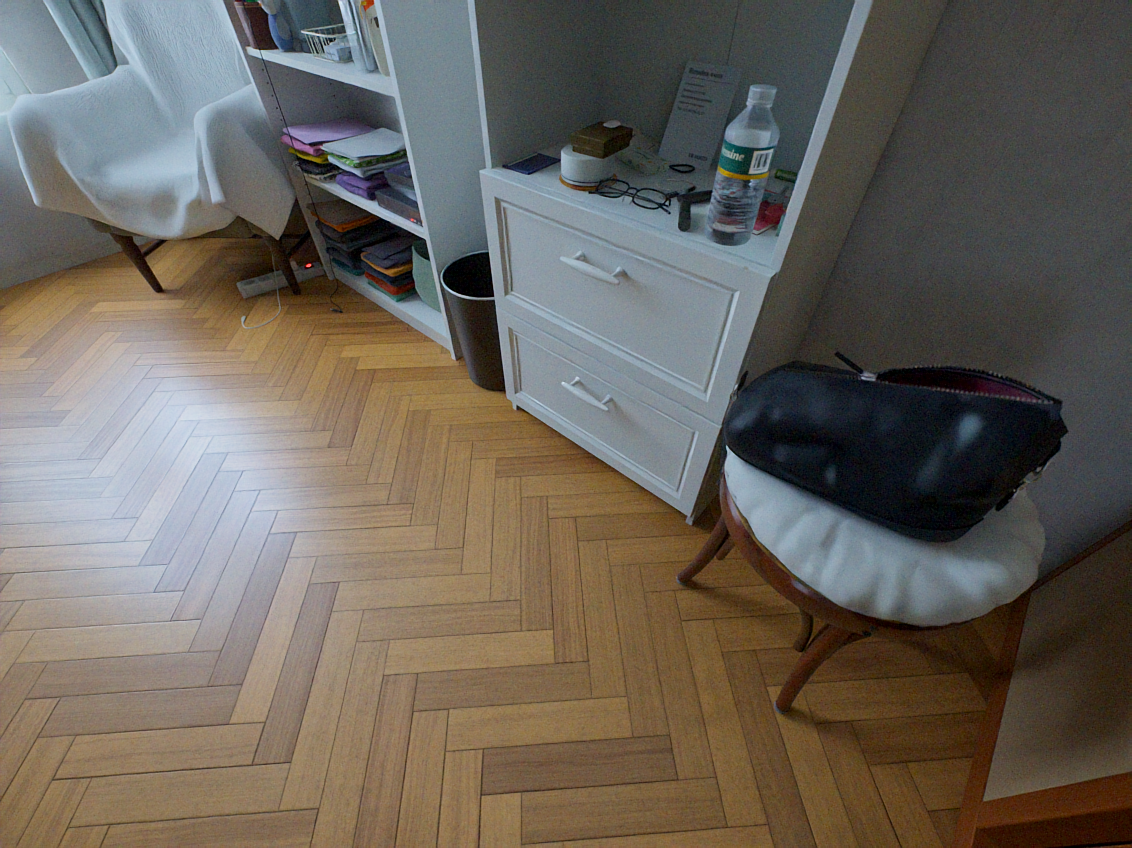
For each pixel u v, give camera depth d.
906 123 0.756
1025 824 0.637
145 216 1.524
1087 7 0.588
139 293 1.817
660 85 0.944
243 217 1.524
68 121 1.444
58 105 1.434
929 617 0.551
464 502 1.172
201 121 1.347
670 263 0.746
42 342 1.612
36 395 1.435
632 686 0.893
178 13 1.561
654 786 0.791
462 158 1.210
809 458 0.625
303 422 1.357
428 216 1.217
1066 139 0.657
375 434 1.325
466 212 1.298
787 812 0.768
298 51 1.311
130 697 0.883
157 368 1.519
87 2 1.612
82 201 1.527
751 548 0.674
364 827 0.757
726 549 0.853
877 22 0.492
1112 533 0.824
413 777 0.800
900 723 0.852
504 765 0.811
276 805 0.775
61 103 1.444
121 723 0.854
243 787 0.791
